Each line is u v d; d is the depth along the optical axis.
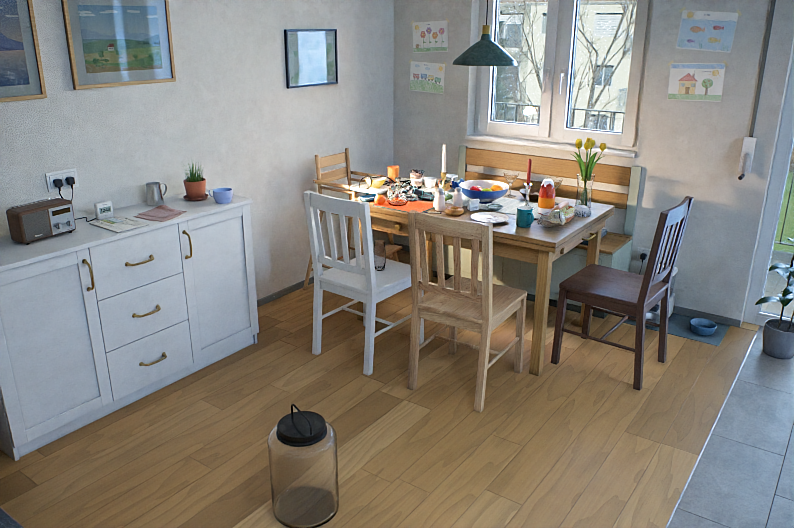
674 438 2.923
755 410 3.133
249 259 3.597
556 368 3.527
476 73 4.692
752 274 3.978
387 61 4.891
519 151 4.551
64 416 2.876
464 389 3.323
